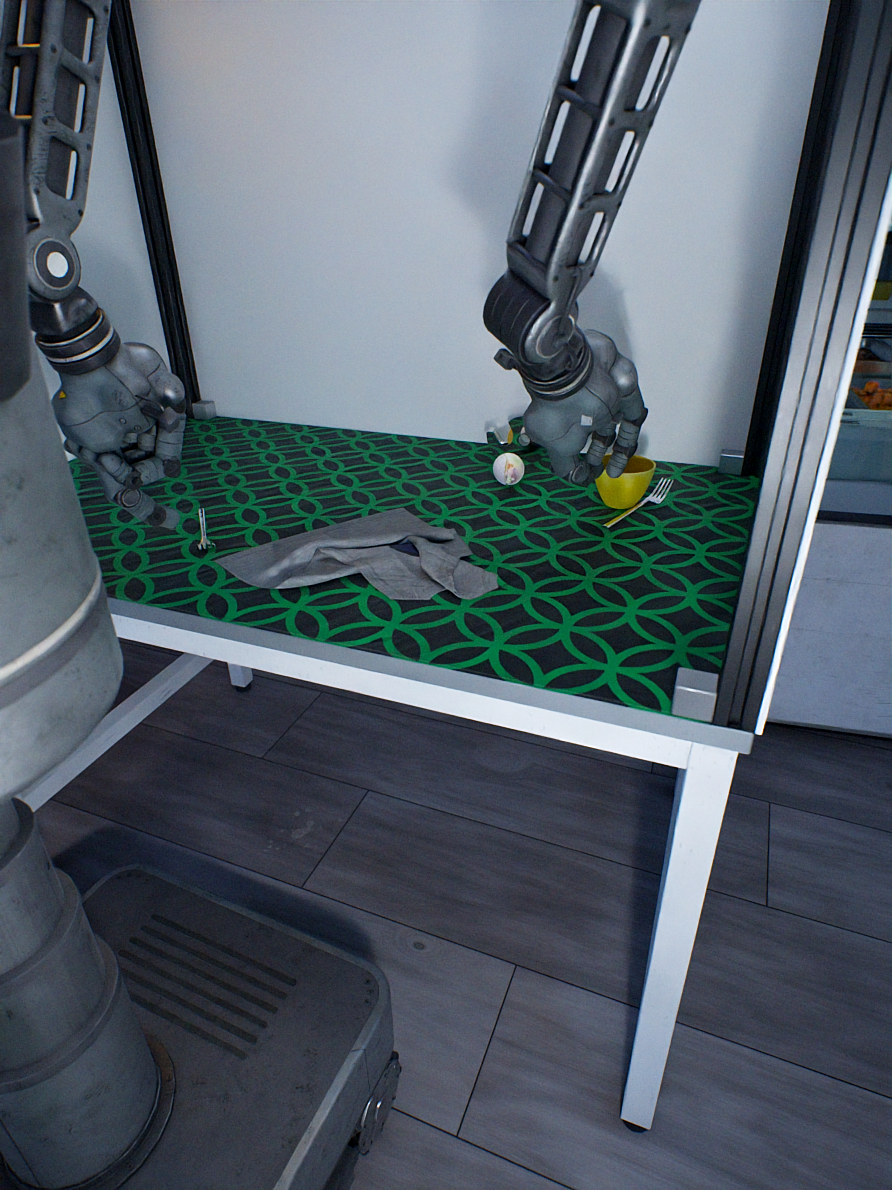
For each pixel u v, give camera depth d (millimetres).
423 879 1522
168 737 1934
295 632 881
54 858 1586
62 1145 770
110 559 1066
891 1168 1063
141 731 1957
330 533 1129
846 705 1773
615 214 668
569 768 1806
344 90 1312
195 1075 922
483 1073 1186
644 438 1402
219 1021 980
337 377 1583
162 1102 890
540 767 1811
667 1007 949
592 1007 1279
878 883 1495
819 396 551
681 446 1383
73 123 752
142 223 1539
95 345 821
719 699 701
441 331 1451
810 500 588
